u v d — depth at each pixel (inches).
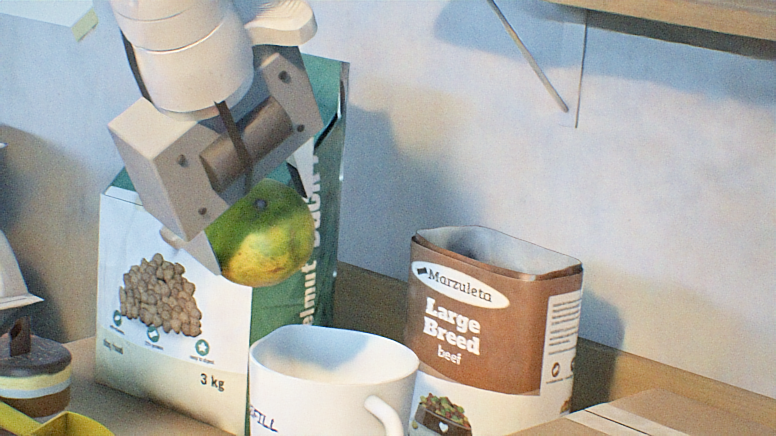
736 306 62.89
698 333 64.09
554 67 66.59
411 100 71.42
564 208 67.21
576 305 60.15
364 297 73.23
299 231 50.26
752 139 61.53
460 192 70.43
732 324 63.10
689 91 62.91
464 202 70.37
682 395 63.68
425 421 62.59
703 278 63.62
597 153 65.86
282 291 64.16
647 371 64.53
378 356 57.79
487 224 69.76
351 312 73.84
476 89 69.17
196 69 43.95
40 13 85.96
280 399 53.87
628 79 64.51
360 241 74.35
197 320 64.39
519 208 68.61
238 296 63.48
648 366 64.48
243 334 63.76
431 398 62.21
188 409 65.80
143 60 44.02
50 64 86.13
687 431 54.35
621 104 64.86
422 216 71.91
